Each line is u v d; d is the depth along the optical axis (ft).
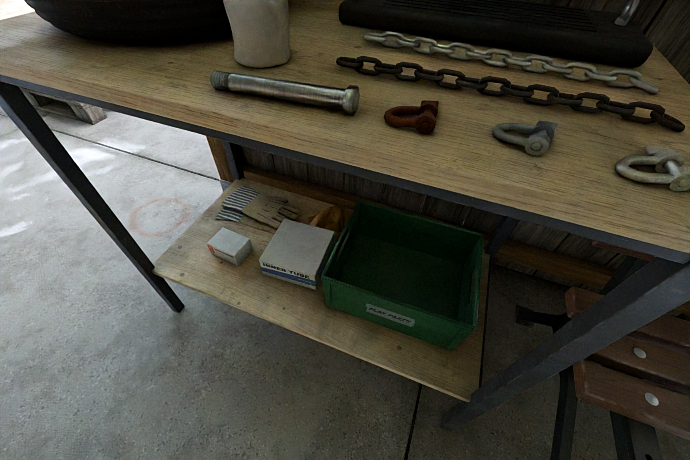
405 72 1.236
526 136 0.934
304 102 1.003
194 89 1.084
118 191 4.643
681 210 0.730
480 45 1.483
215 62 1.252
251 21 1.090
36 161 5.078
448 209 3.429
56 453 2.509
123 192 4.631
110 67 1.193
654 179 0.767
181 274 2.788
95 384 2.863
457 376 2.266
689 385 1.670
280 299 2.648
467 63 1.321
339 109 1.014
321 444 2.605
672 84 1.236
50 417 2.676
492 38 1.428
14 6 9.609
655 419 1.557
